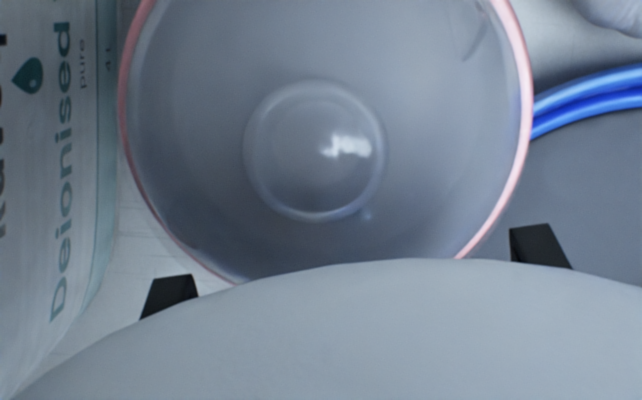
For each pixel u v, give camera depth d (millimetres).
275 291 60
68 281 217
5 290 174
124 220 270
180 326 59
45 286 198
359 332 52
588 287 59
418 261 62
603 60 255
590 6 223
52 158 195
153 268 273
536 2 252
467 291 56
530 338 51
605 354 50
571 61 256
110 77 238
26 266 184
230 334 55
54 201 198
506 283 58
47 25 187
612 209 262
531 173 261
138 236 271
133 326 64
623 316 55
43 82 186
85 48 214
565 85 228
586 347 51
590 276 63
